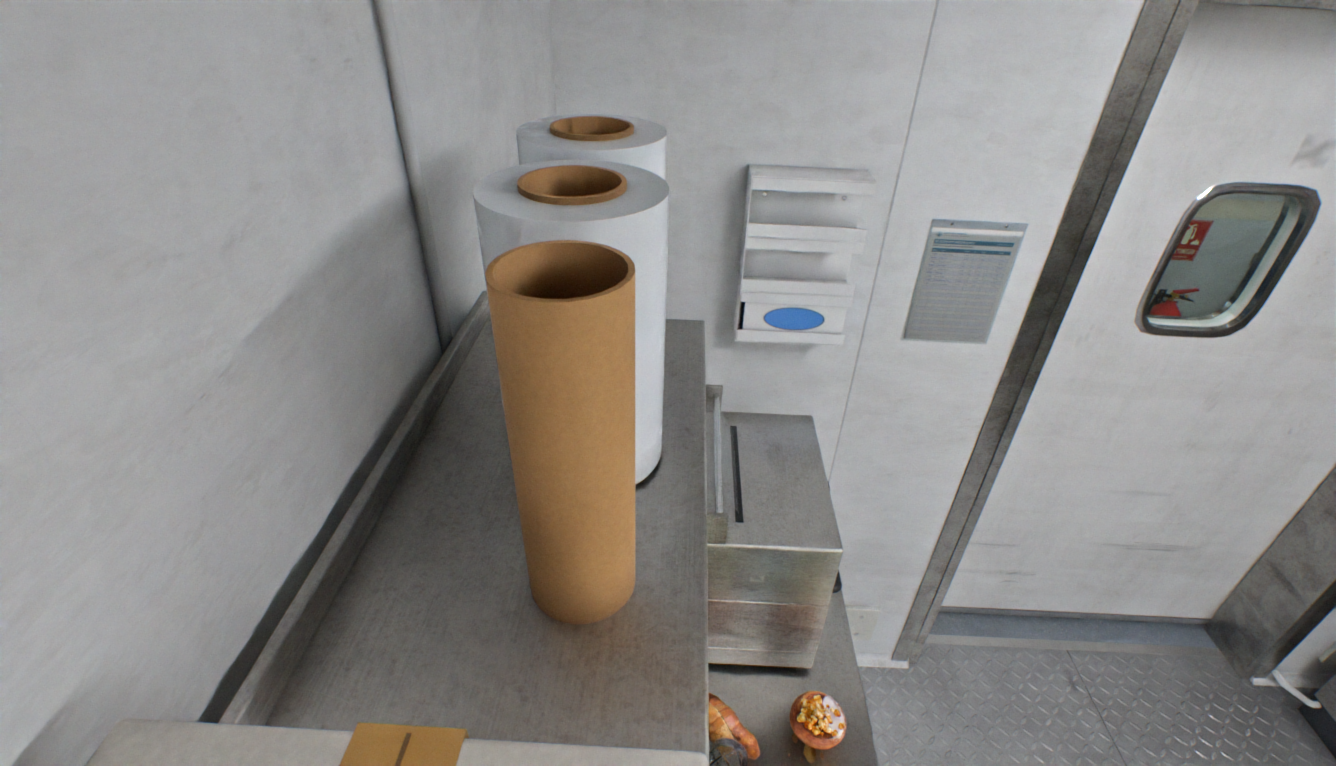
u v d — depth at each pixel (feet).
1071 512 7.508
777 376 5.714
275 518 1.540
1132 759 7.135
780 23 4.158
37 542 0.961
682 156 4.665
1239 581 8.077
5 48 0.879
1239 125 5.063
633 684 1.473
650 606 1.647
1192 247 10.605
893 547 6.899
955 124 4.466
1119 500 7.374
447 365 2.357
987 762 7.064
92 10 1.006
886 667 7.972
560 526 1.402
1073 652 8.214
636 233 1.531
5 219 0.892
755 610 4.310
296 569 1.637
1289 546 7.417
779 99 4.420
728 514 3.839
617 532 1.475
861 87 4.356
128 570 1.126
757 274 5.158
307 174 1.602
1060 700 7.678
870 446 6.124
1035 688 7.795
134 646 1.146
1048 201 4.743
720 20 4.161
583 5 4.141
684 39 4.232
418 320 2.333
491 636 1.561
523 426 1.272
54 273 0.967
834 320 5.074
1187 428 6.760
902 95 4.374
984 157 4.584
